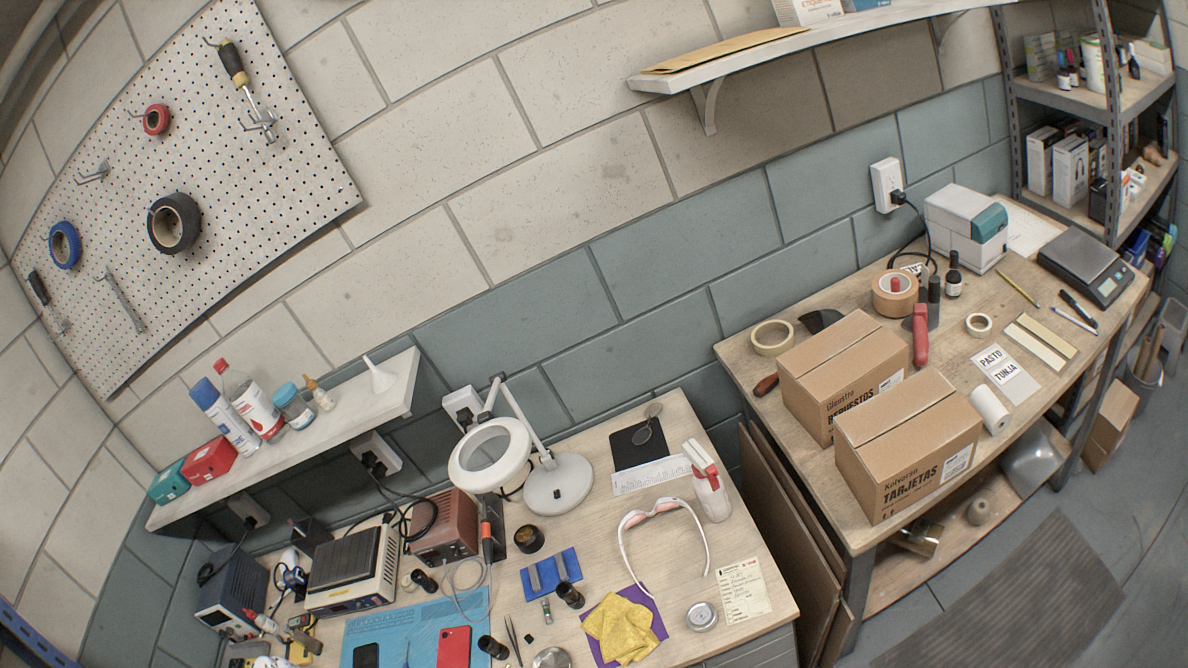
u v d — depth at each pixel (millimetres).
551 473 1063
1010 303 735
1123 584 547
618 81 800
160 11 556
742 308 1070
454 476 707
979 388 611
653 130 853
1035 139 858
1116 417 782
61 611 519
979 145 933
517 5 710
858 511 630
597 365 1086
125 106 611
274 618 1021
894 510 582
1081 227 764
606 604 767
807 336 978
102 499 818
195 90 645
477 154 832
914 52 803
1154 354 740
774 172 920
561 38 749
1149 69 480
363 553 999
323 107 740
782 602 638
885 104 864
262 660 710
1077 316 599
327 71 710
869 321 764
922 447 536
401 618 902
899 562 1005
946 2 552
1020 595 823
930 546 926
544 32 742
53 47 482
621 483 981
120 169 668
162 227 727
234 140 711
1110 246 664
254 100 686
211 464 905
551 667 706
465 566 968
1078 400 956
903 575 970
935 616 967
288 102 703
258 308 900
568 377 1090
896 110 877
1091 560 704
